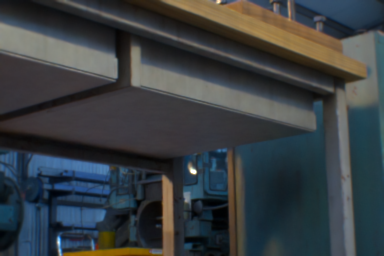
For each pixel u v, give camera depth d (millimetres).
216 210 8055
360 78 1736
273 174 2027
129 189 7575
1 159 11831
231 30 1408
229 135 1724
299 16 14889
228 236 7627
